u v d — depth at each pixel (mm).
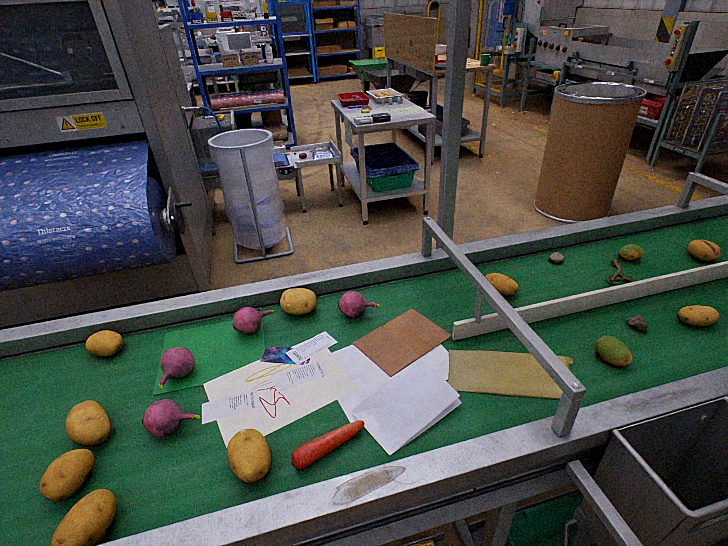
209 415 910
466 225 3301
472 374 963
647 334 1053
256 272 2884
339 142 3817
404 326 1112
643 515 746
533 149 4685
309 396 940
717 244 1379
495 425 858
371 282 1274
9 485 799
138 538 662
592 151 2937
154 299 2678
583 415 810
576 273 1282
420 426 844
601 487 844
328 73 8613
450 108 1111
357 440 844
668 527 696
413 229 3287
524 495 871
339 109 3366
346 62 9028
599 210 3197
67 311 2413
